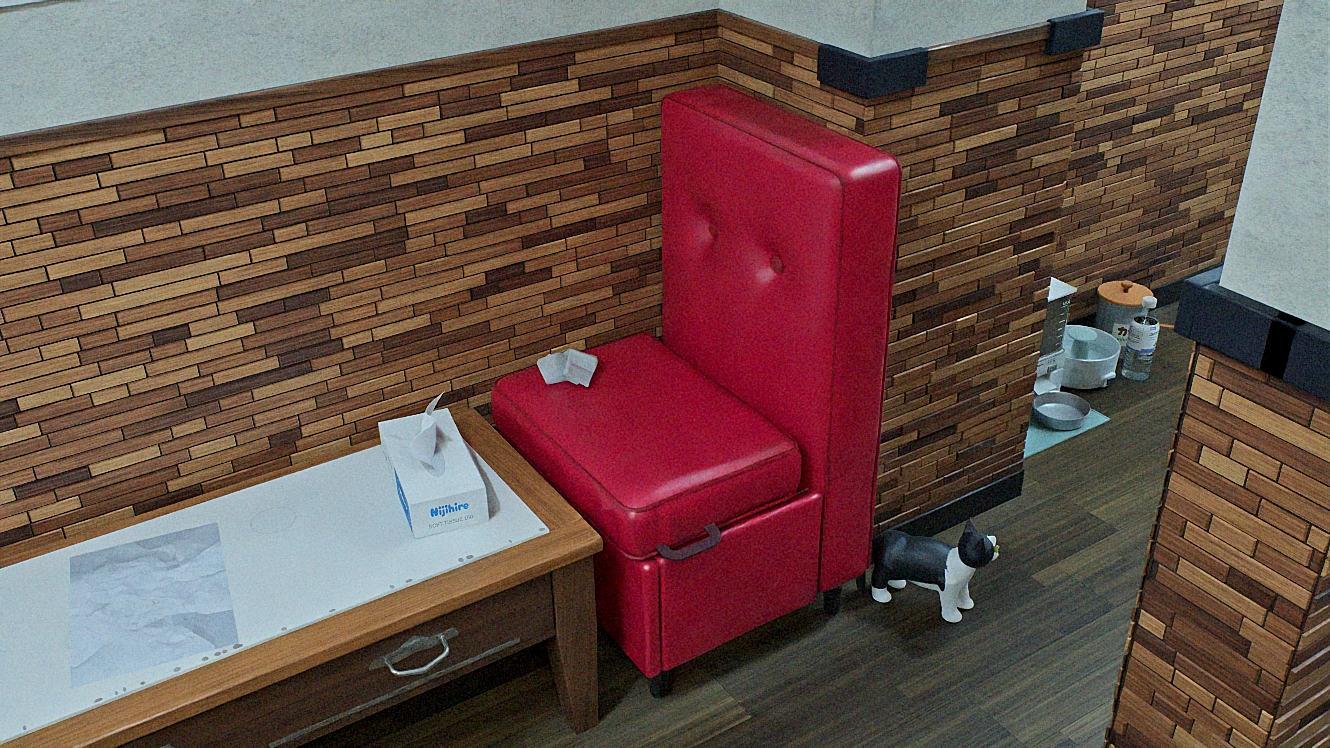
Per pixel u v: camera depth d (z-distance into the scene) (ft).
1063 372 9.703
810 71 6.573
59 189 5.562
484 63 6.419
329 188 6.271
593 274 7.398
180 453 6.425
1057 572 7.809
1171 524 4.298
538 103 6.715
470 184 6.705
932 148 6.649
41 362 5.848
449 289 6.892
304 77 5.984
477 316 7.071
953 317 7.350
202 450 6.485
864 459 6.838
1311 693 4.231
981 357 7.653
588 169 7.082
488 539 6.089
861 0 6.102
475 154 6.647
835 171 5.918
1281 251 3.678
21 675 5.316
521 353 7.356
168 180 5.811
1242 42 10.007
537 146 6.828
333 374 6.723
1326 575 3.850
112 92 5.540
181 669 5.332
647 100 7.094
